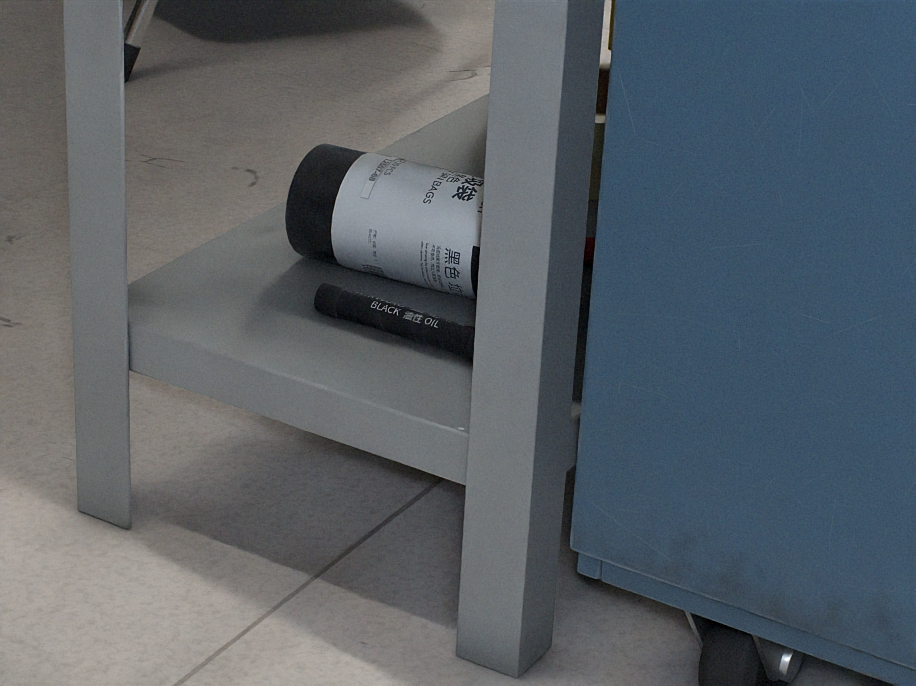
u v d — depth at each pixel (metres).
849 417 0.862
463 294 1.149
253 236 1.220
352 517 1.189
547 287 0.971
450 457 1.038
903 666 0.908
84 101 1.073
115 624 1.086
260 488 1.212
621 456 0.926
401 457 1.054
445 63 1.862
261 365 1.081
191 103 1.745
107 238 1.097
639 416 0.914
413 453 1.049
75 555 1.141
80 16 1.054
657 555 0.934
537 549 1.040
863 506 0.873
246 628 1.089
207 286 1.159
